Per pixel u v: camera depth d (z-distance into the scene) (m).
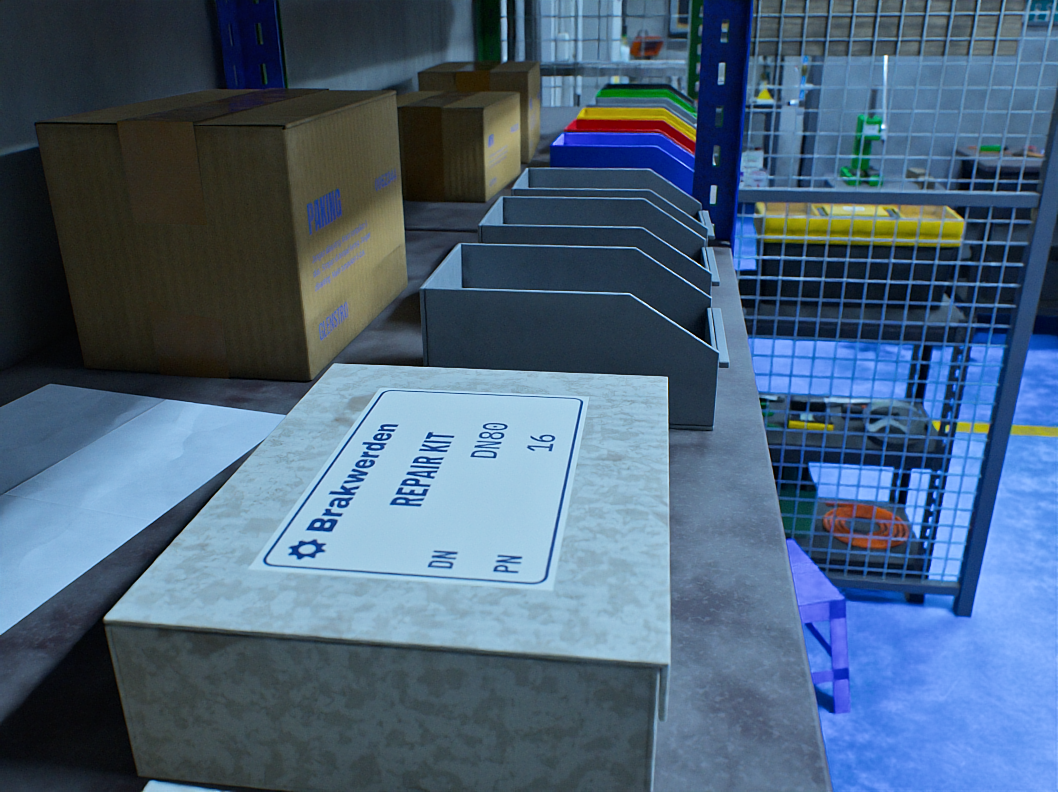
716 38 0.880
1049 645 2.431
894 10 2.025
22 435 0.533
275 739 0.283
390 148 0.730
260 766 0.288
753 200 2.207
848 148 4.750
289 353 0.596
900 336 2.330
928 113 4.631
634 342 0.515
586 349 0.520
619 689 0.258
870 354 4.410
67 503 0.460
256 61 0.954
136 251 0.586
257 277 0.579
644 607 0.276
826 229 2.355
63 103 0.699
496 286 0.620
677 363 0.516
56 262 0.700
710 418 0.526
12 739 0.313
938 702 2.240
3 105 0.637
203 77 0.902
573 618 0.271
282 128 0.542
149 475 0.486
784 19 2.064
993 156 4.367
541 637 0.263
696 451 0.506
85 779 0.296
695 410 0.525
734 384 0.592
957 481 3.253
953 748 2.103
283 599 0.281
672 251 0.654
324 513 0.328
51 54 0.683
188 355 0.608
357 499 0.337
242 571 0.295
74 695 0.332
